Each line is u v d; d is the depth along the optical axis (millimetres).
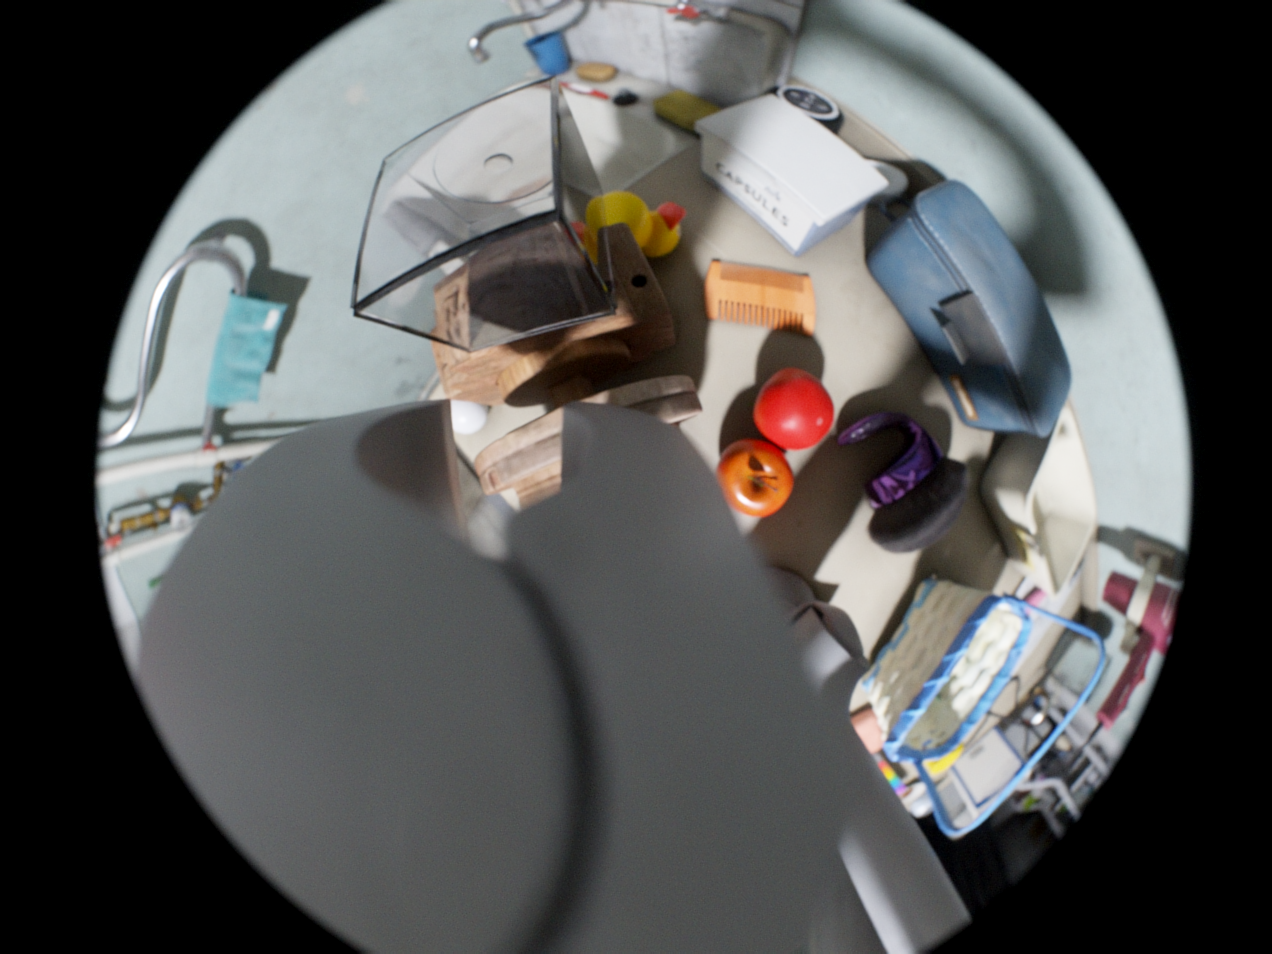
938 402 252
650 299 169
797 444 229
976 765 253
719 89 244
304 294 390
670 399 167
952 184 115
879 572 285
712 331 273
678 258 266
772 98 152
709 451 289
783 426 220
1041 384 130
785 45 108
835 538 286
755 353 272
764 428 236
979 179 114
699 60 198
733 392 279
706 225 257
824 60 111
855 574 288
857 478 276
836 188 166
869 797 97
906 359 251
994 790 172
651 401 160
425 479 69
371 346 693
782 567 296
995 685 180
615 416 64
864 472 274
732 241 257
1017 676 270
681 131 300
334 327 533
